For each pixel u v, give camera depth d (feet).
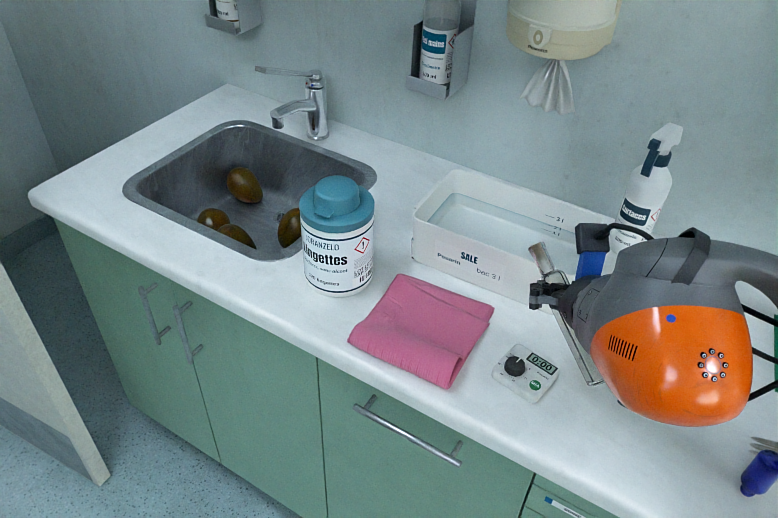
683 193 3.757
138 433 6.065
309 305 3.432
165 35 5.446
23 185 7.680
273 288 3.522
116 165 4.388
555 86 3.478
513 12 3.150
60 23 6.177
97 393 6.395
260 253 3.730
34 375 4.579
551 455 2.788
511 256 3.302
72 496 5.571
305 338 3.279
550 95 3.496
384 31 4.235
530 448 2.814
